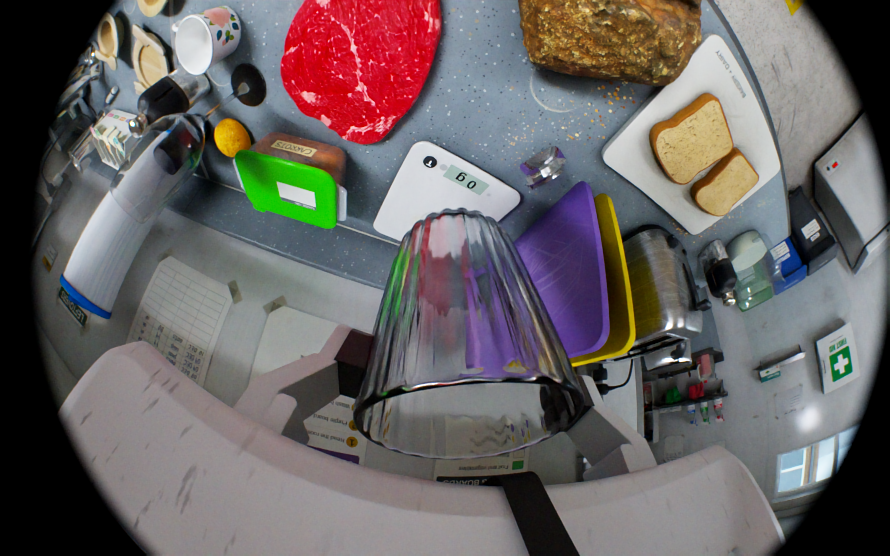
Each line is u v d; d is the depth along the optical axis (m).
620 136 0.242
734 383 1.212
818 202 0.611
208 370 0.259
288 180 0.276
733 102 0.146
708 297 1.779
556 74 0.208
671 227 0.362
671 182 0.275
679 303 0.281
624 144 0.249
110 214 0.124
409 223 0.420
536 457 0.429
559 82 0.215
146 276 0.240
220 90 0.208
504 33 0.180
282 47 0.181
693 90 0.162
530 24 0.140
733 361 1.307
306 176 0.270
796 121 0.437
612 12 0.094
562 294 0.254
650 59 0.117
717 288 0.337
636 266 0.356
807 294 0.726
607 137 0.258
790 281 0.812
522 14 0.140
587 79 0.204
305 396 0.055
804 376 0.556
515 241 0.438
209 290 0.312
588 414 0.070
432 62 0.207
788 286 0.860
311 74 0.205
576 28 0.118
